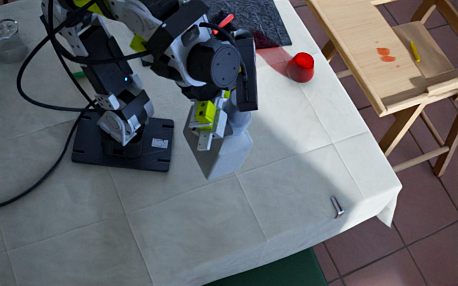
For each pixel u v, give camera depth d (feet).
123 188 3.694
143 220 3.604
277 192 3.850
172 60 2.499
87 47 3.048
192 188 3.771
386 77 4.601
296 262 4.621
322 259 6.274
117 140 3.567
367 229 6.549
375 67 4.638
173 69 2.606
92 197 3.628
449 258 6.507
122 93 3.340
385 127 7.344
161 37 2.366
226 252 3.580
